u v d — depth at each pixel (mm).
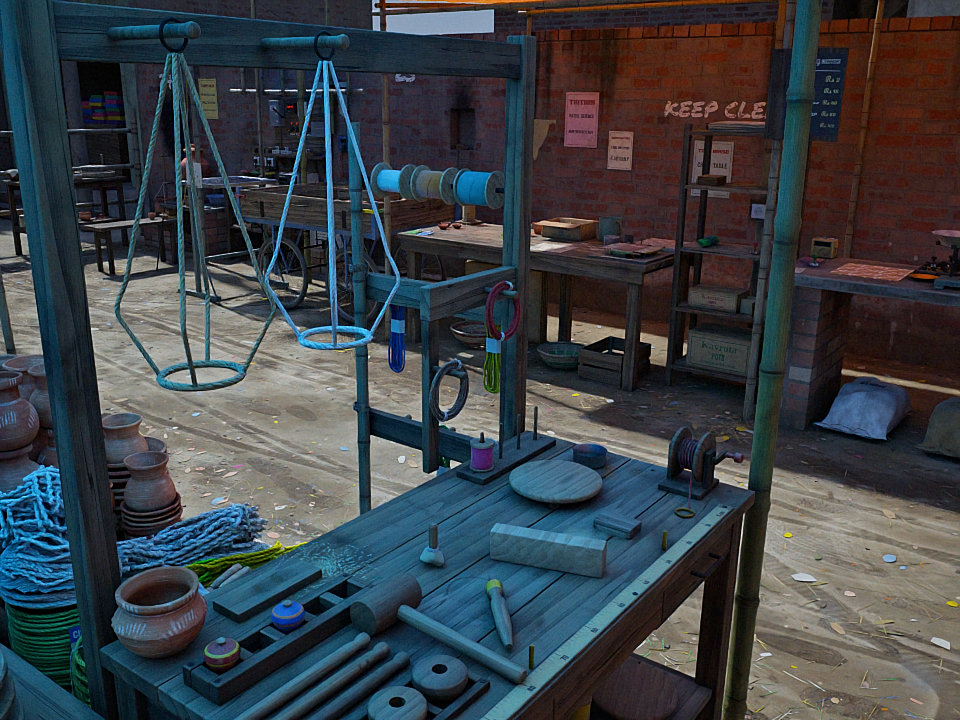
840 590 3202
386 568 1752
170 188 10436
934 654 2839
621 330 6725
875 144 5798
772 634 2933
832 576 3295
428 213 6777
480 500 2051
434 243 5938
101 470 1437
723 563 2137
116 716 1549
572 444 2389
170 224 8938
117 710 1548
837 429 4653
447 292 2102
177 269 8792
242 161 9567
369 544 1845
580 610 1618
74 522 1440
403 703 1314
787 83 4331
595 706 2167
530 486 2034
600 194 7082
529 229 2322
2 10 1220
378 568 1752
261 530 3395
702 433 4683
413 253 6106
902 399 4748
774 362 2056
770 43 6046
